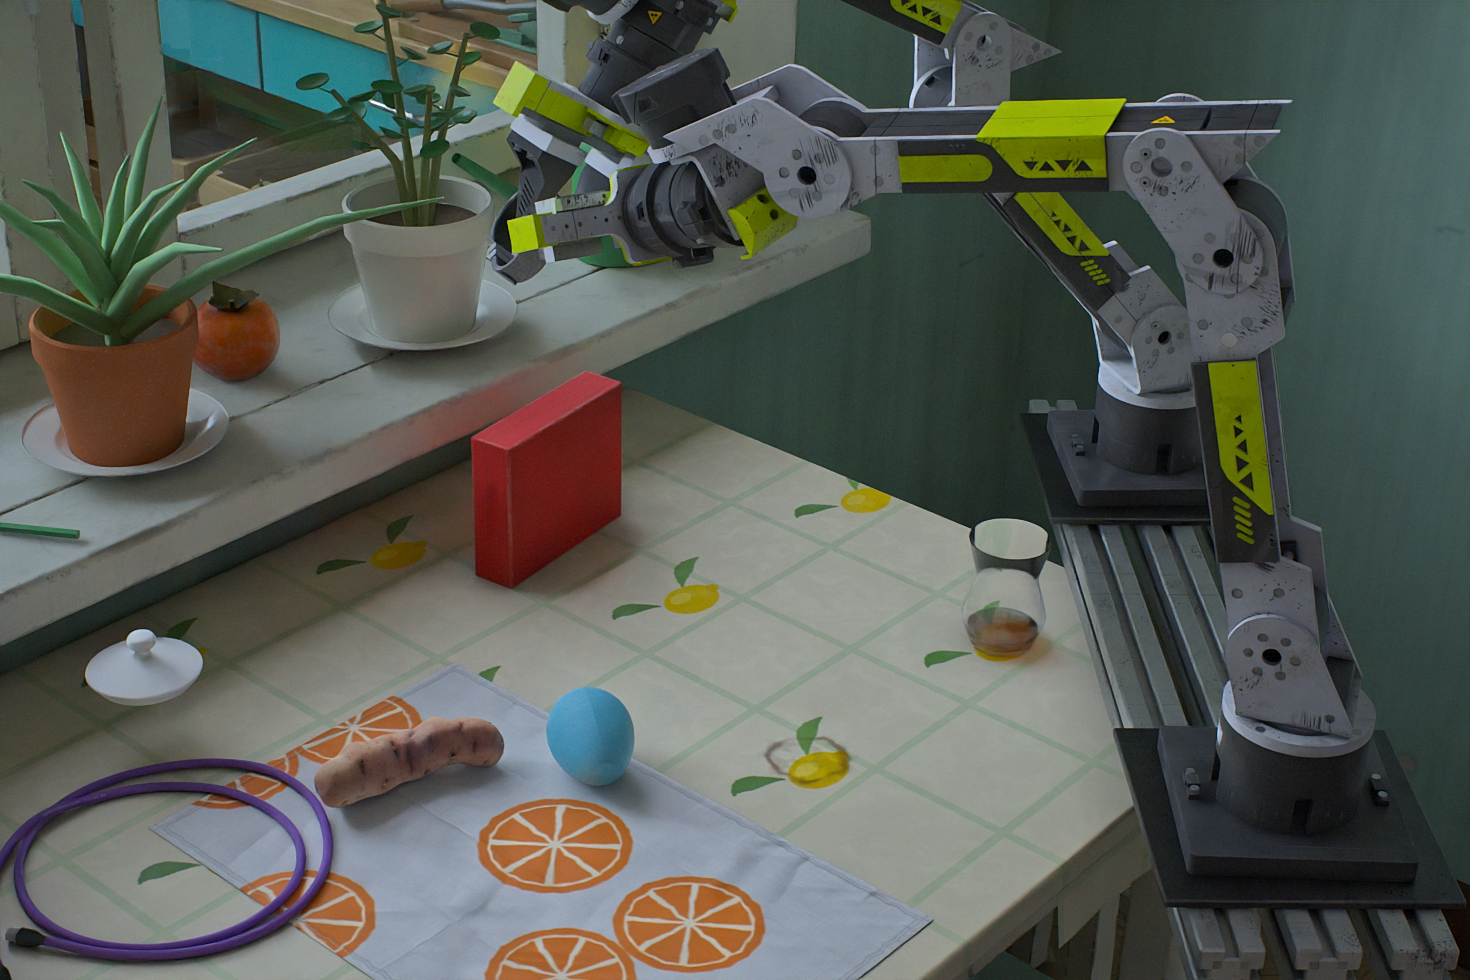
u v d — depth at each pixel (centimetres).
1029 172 132.2
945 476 266.0
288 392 183.6
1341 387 242.1
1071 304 261.7
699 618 177.6
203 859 149.9
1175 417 184.5
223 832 152.5
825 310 236.3
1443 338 232.2
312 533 187.8
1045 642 175.6
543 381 190.8
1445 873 144.1
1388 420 239.7
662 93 138.2
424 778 158.3
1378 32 225.4
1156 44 242.5
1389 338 236.3
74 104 189.1
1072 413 196.5
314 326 194.7
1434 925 140.5
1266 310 131.8
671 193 143.3
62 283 188.7
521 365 188.9
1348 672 145.2
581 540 187.2
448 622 176.3
